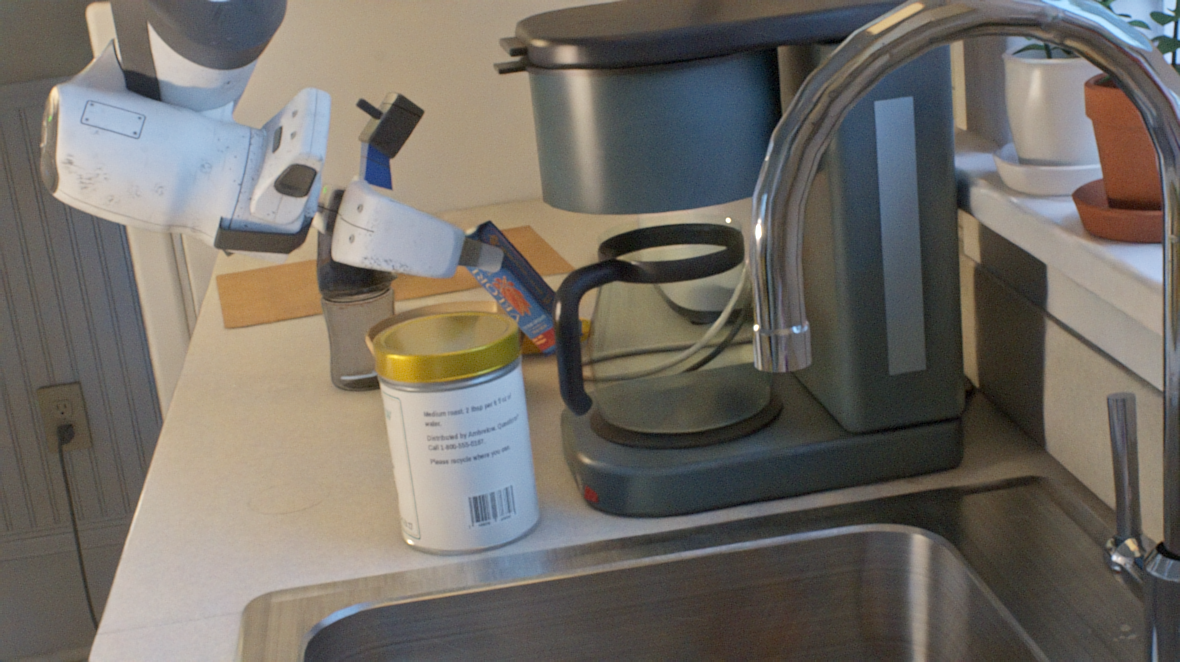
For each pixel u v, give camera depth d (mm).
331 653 1032
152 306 2118
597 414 1217
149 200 1149
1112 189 933
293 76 2064
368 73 2076
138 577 1122
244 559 1133
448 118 2105
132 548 1170
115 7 1126
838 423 1160
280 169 1145
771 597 1081
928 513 1087
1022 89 1029
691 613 1076
